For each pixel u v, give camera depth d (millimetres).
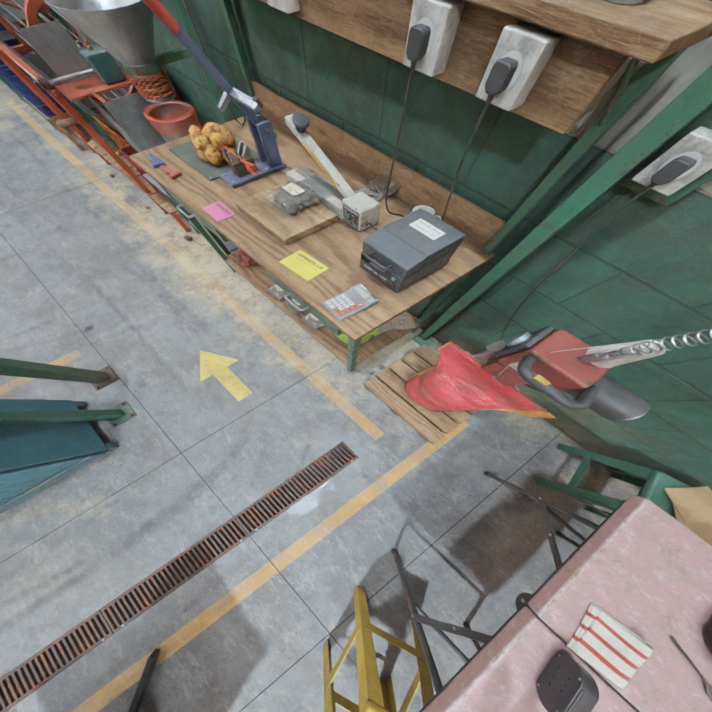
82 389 1490
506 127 565
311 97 863
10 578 1168
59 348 1583
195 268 1814
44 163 2211
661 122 385
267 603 1142
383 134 784
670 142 417
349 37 524
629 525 663
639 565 632
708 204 452
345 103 792
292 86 883
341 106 810
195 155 972
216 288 1754
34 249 1865
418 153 753
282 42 782
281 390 1497
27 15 1051
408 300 749
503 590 1166
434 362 1465
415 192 833
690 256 519
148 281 1770
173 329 1637
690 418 802
